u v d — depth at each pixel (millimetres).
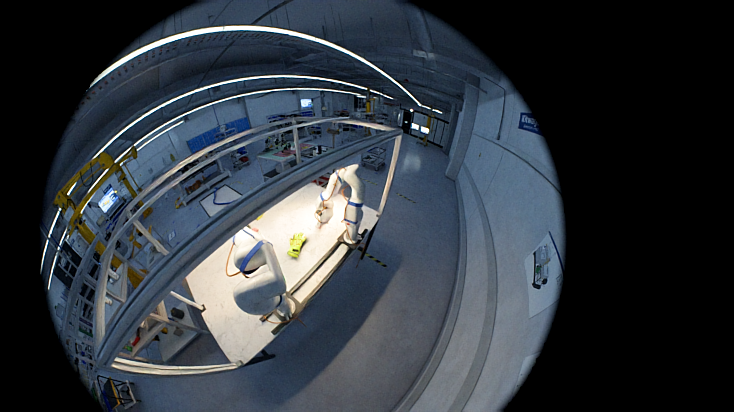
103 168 679
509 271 424
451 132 4372
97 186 669
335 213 1469
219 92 3000
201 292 1057
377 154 3357
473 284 1014
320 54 1929
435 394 463
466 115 1495
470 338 594
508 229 550
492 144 775
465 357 493
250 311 409
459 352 617
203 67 1796
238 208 239
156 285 161
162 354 1079
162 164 6527
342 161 387
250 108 8494
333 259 1146
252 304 409
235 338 820
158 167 6388
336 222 1390
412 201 2816
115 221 2978
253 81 5863
